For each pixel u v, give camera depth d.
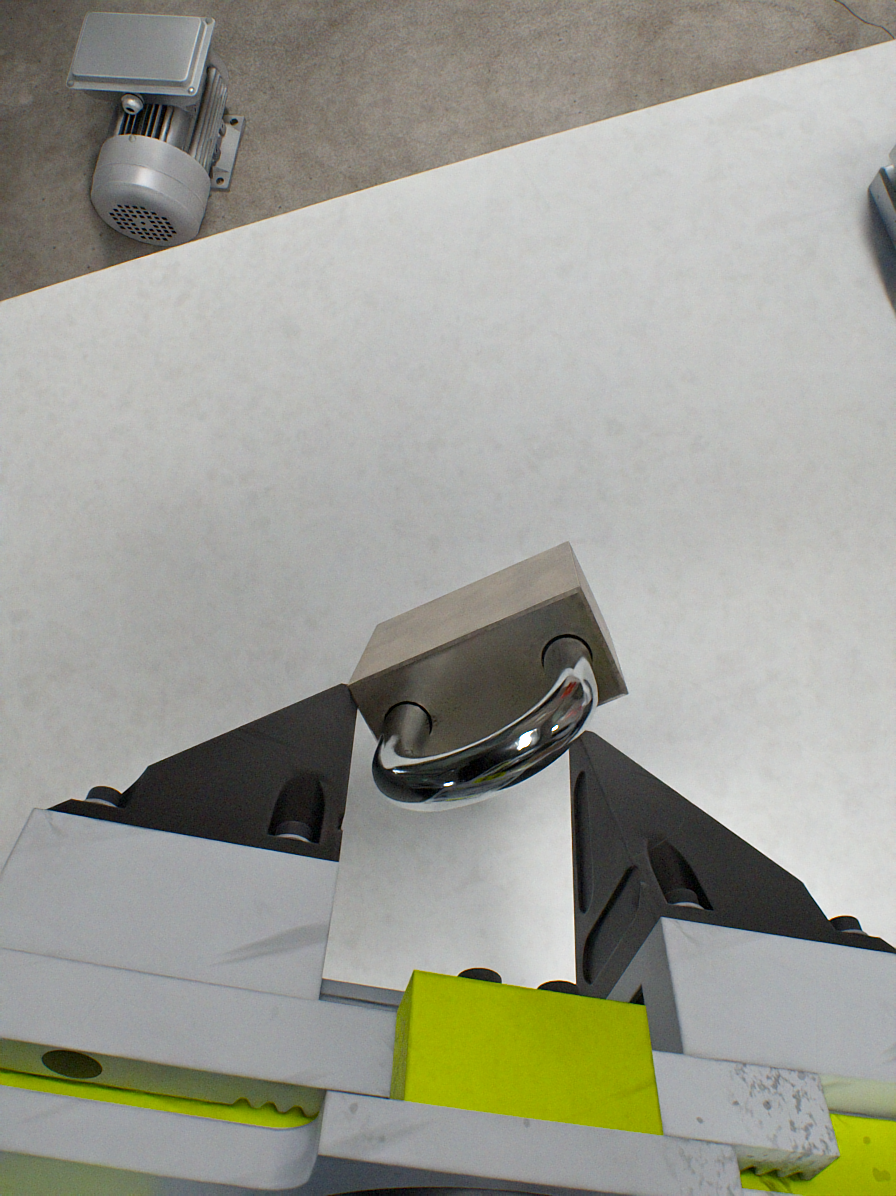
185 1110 0.102
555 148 0.323
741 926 0.132
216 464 0.313
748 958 0.125
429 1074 0.092
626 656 0.289
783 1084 0.110
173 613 0.305
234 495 0.310
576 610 0.168
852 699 0.280
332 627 0.299
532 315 0.312
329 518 0.306
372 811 0.287
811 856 0.273
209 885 0.116
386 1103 0.089
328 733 0.163
